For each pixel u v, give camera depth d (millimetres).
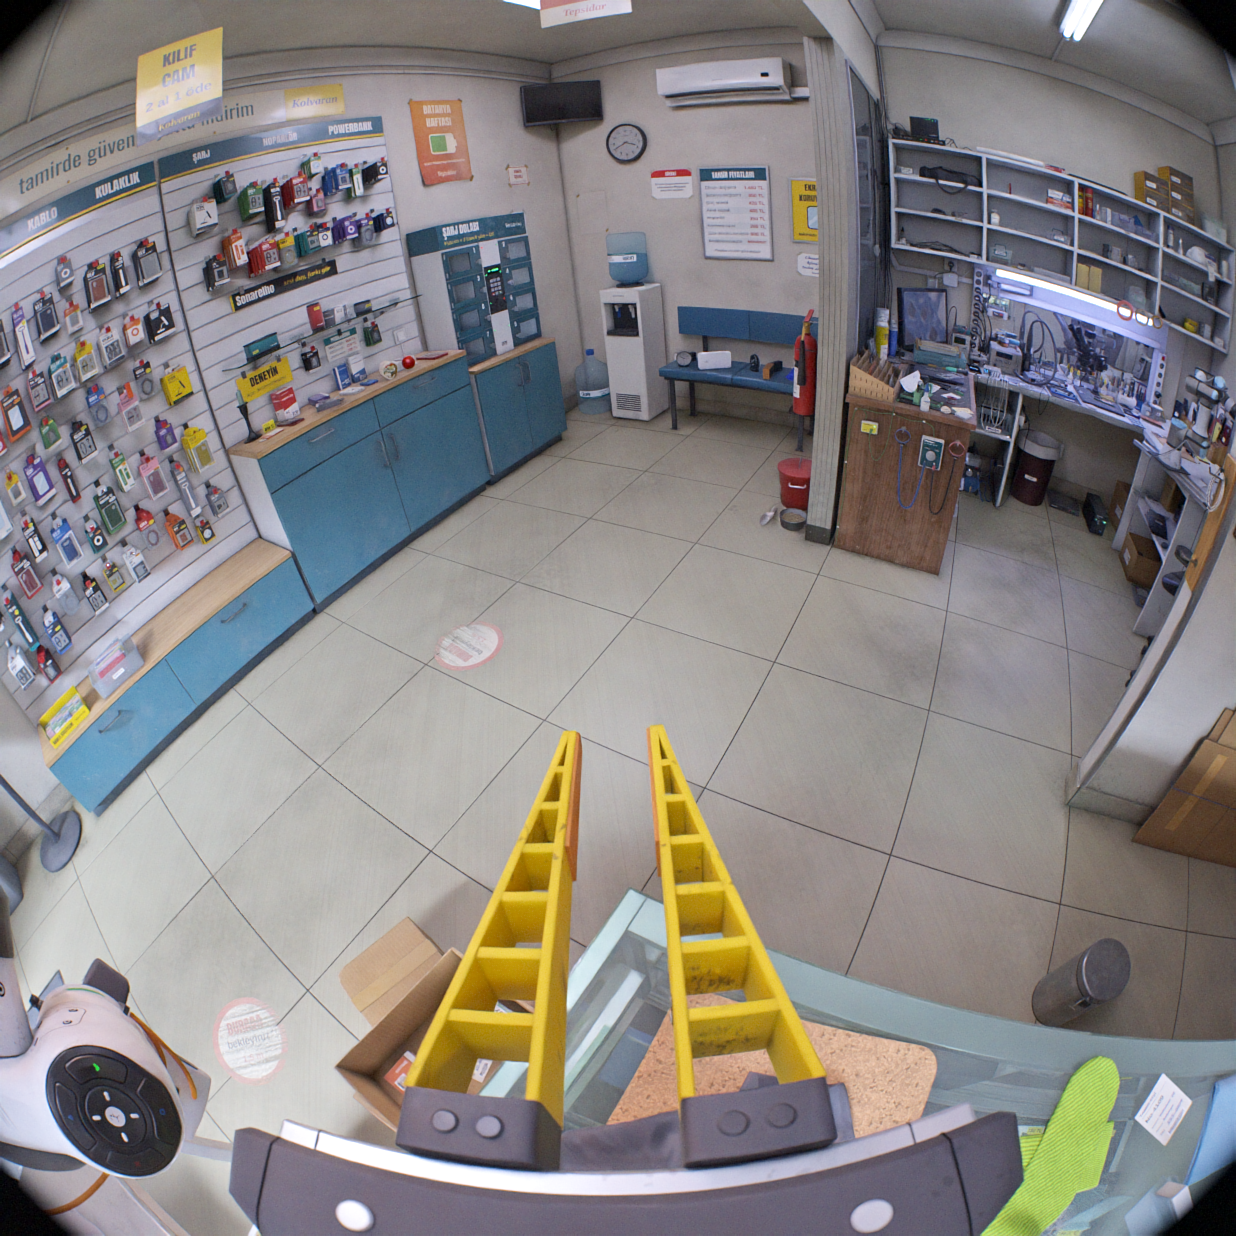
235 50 1075
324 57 1535
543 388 3459
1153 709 1049
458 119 2443
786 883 1397
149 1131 92
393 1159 56
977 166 2006
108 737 1602
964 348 2585
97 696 1615
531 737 1893
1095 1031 787
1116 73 883
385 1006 1040
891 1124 289
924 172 2094
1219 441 1620
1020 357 2356
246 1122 811
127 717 1681
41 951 1032
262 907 1388
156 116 763
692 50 2308
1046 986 911
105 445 1593
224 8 692
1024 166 1721
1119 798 1236
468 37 1895
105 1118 77
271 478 2086
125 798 1693
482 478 3241
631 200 3275
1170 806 1060
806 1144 54
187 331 1769
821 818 1539
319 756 1875
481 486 3336
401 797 1727
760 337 3395
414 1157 57
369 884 1476
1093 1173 150
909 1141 52
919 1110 292
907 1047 345
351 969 1111
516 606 2458
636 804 1656
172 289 1604
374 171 2091
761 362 3603
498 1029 81
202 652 1977
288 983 1197
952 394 2135
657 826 129
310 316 2170
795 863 1440
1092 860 1199
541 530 2932
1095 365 2152
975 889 1257
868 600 2270
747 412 3886
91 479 1576
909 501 2234
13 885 1158
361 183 2095
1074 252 1851
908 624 2131
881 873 1368
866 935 1234
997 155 1781
